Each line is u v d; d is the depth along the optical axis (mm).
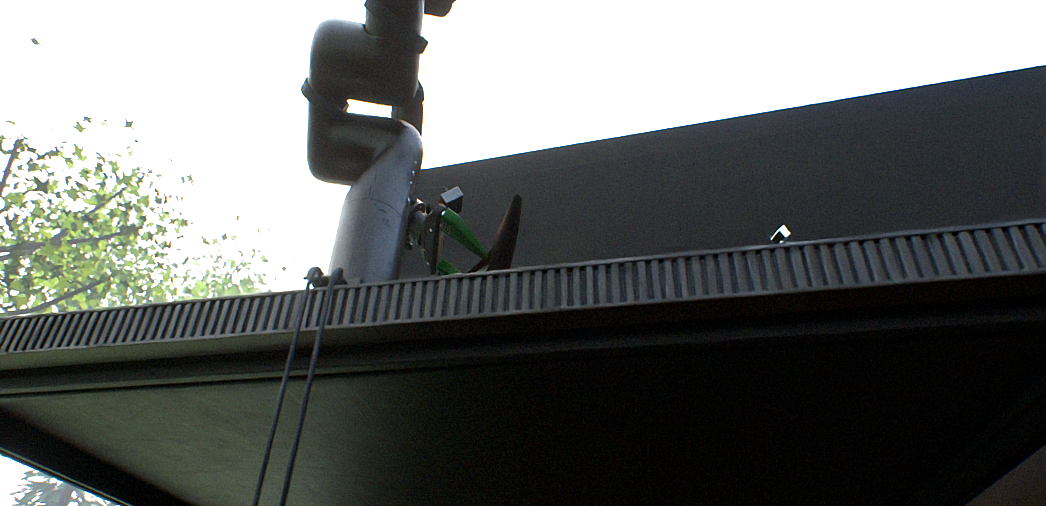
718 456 844
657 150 2559
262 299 618
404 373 608
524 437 823
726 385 674
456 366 598
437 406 757
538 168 2683
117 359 649
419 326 564
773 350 538
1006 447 687
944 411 698
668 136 2582
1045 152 2107
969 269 475
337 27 803
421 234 1058
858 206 2189
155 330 627
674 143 2554
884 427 741
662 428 777
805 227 2202
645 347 543
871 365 623
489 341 588
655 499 1011
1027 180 2074
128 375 655
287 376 524
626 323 542
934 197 2130
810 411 716
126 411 820
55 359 656
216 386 653
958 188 2124
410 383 709
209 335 604
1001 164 2127
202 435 877
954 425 727
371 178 795
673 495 989
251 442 890
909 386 655
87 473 985
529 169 2694
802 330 518
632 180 2514
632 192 2483
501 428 802
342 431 839
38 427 884
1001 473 741
